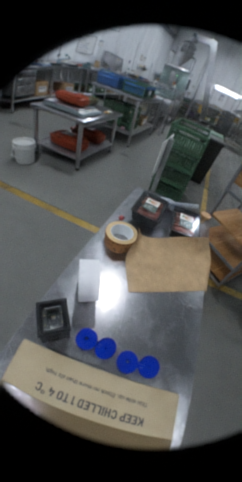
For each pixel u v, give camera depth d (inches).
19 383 9.53
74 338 16.32
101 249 24.53
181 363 17.78
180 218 32.05
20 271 46.78
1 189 64.34
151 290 22.58
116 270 23.03
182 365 17.66
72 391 10.41
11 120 108.94
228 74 411.46
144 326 19.33
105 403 10.53
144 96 112.54
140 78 316.23
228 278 67.49
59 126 122.75
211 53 189.57
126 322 19.01
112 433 9.33
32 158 80.53
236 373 46.18
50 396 9.75
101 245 24.99
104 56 209.53
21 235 54.34
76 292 19.45
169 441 9.74
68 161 92.93
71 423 9.01
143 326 19.29
